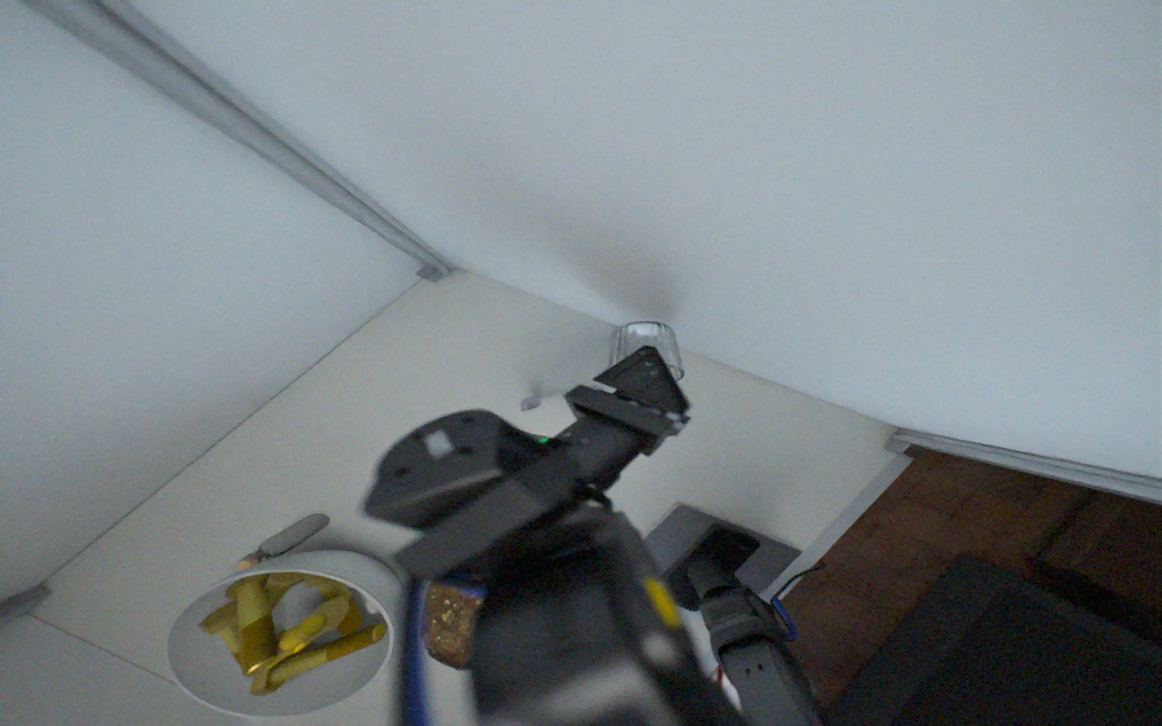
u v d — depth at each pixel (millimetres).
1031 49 54
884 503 1207
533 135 123
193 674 360
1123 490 265
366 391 477
